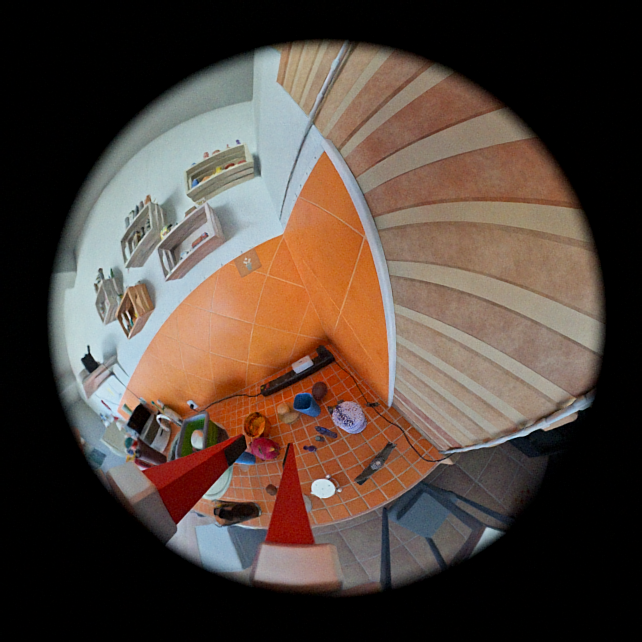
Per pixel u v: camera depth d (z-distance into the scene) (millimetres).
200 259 317
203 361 446
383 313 168
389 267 131
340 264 205
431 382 135
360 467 178
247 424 355
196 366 428
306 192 149
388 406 321
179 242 224
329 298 348
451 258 58
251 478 144
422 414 174
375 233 110
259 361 584
